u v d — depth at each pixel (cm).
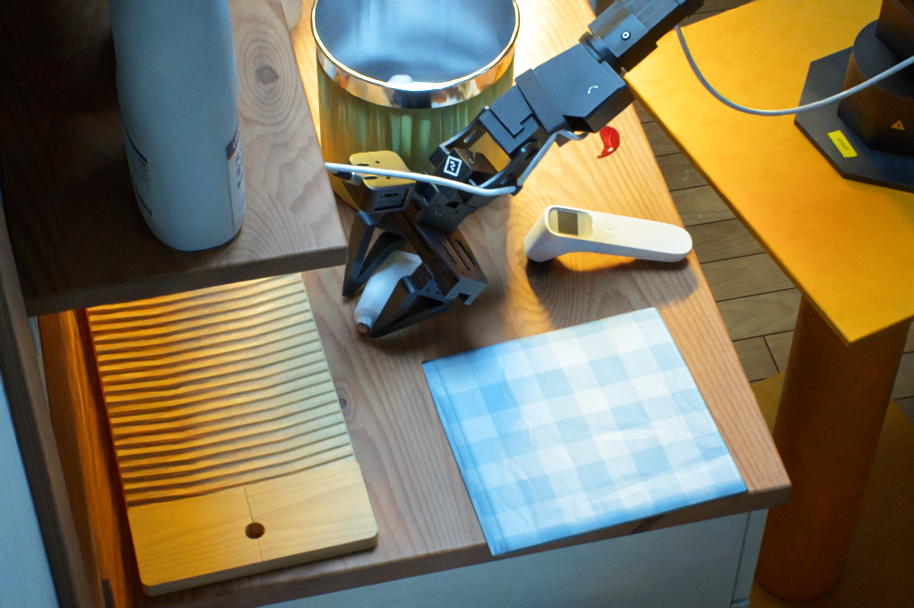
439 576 167.8
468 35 191.1
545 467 168.9
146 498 164.9
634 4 170.2
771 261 299.4
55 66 146.1
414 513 166.2
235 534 162.7
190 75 122.8
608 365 176.1
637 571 174.5
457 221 173.8
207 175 129.4
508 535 164.4
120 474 166.8
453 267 169.4
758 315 292.6
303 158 140.5
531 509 166.1
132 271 133.5
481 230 186.7
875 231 193.6
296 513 164.1
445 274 171.3
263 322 177.2
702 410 173.0
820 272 190.1
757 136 201.7
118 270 133.5
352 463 167.4
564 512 166.0
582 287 182.4
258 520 163.6
